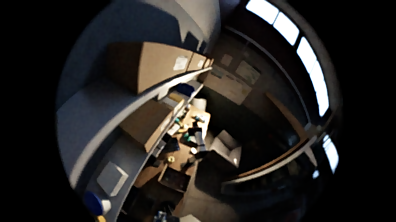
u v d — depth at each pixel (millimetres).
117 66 116
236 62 1562
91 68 67
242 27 953
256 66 1448
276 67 1229
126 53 95
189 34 462
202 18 398
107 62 107
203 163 1875
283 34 540
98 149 179
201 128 781
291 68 1002
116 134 319
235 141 1846
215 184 1549
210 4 255
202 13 331
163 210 411
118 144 319
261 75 1526
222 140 1962
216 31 928
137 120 375
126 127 316
